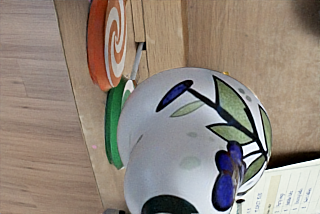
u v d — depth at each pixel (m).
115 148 0.316
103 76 0.283
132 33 0.413
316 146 0.547
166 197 0.172
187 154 0.181
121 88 0.330
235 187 0.189
